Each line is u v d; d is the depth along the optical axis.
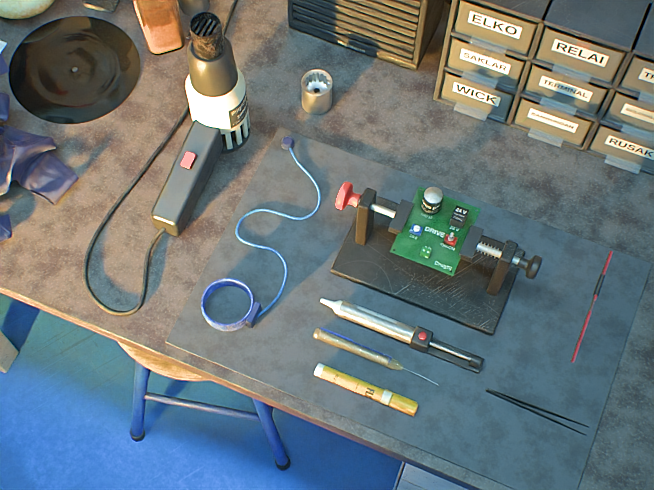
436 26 1.373
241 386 1.185
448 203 1.169
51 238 1.267
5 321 2.034
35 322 2.032
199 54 1.150
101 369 1.990
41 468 1.910
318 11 1.343
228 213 1.280
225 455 1.916
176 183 1.240
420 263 1.139
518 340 1.202
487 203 1.279
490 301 1.210
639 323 1.213
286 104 1.347
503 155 1.311
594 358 1.192
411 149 1.316
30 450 1.925
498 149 1.315
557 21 1.126
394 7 1.271
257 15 1.407
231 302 1.226
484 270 1.227
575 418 1.163
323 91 1.299
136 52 1.381
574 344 1.200
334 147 1.315
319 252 1.253
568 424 1.160
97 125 1.336
